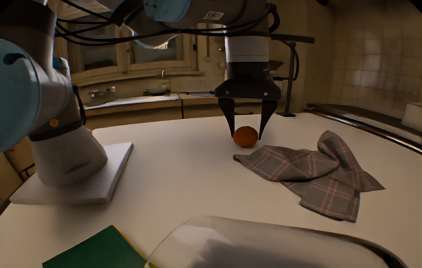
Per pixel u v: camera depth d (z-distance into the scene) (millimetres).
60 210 128
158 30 148
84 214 131
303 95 1049
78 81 935
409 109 360
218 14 115
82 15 645
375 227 96
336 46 864
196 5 94
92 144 199
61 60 126
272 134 375
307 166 195
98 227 118
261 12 129
